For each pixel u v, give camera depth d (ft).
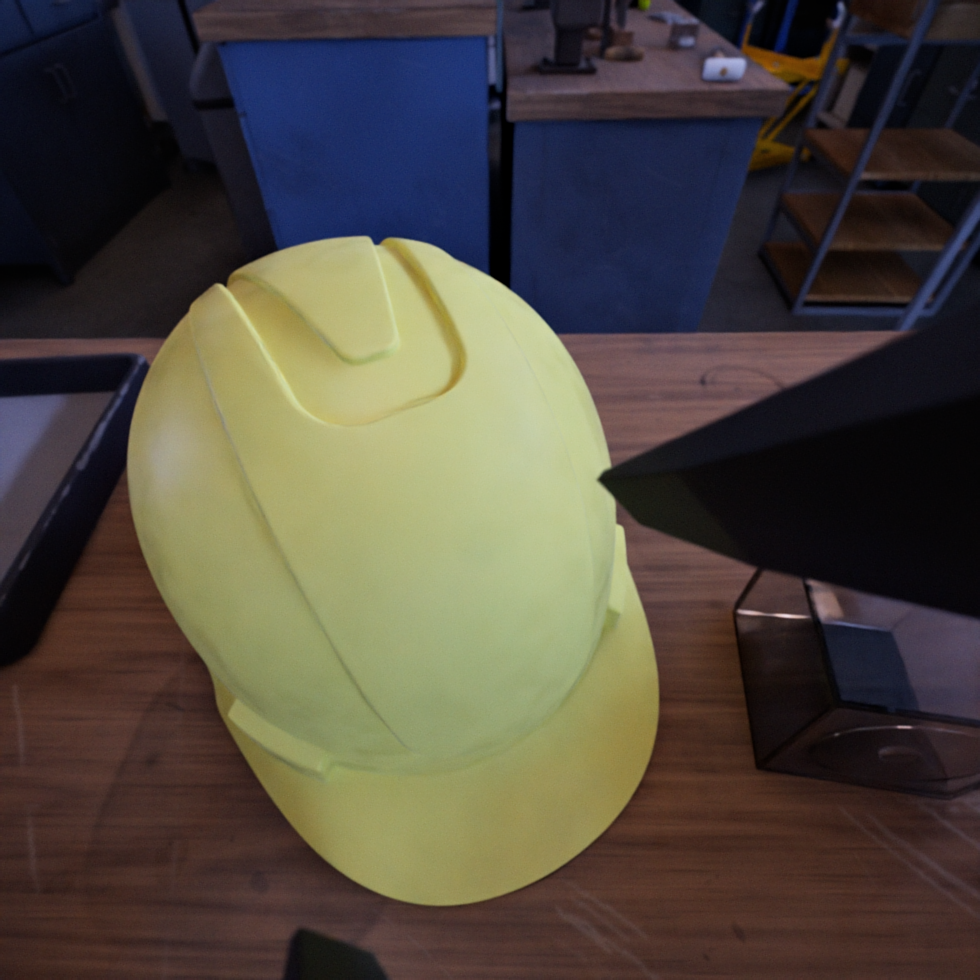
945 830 0.724
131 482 0.619
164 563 0.581
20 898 0.692
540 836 0.705
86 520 1.047
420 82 3.847
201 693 0.862
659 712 0.831
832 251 7.286
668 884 0.691
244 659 0.566
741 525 0.197
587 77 4.090
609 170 4.282
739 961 0.641
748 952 0.646
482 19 3.561
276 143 4.136
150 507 0.579
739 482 0.178
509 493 0.507
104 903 0.687
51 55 7.131
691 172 4.289
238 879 0.701
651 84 3.931
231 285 0.675
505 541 0.501
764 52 8.590
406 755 0.641
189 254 7.989
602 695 0.785
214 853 0.721
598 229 4.621
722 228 4.607
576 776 0.736
